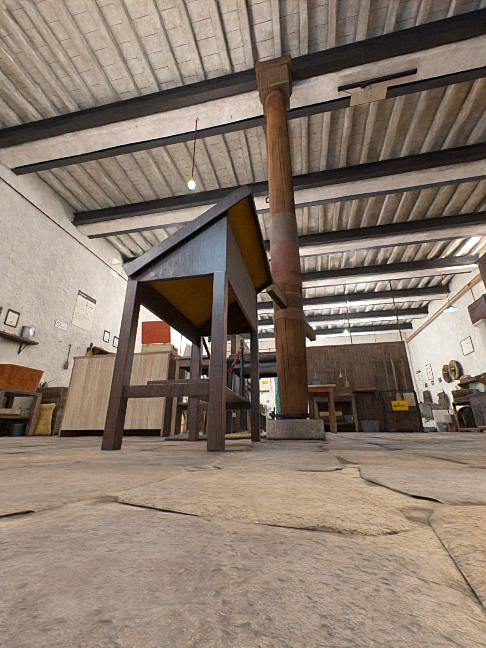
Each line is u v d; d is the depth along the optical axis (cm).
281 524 19.8
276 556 13.9
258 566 12.9
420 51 307.0
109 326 637.0
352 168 463.2
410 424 634.8
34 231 472.5
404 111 393.5
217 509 22.5
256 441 148.6
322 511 21.9
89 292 584.4
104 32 307.9
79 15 303.2
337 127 413.2
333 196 487.9
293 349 202.7
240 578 11.9
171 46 326.5
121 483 34.4
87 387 309.2
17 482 36.2
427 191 512.2
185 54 333.2
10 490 31.3
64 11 293.7
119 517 20.5
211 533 17.0
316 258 726.1
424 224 578.8
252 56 327.2
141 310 770.5
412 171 447.6
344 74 321.7
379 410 700.9
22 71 342.5
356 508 22.9
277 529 17.9
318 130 416.8
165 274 110.2
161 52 331.6
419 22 302.4
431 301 959.9
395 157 459.1
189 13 301.3
